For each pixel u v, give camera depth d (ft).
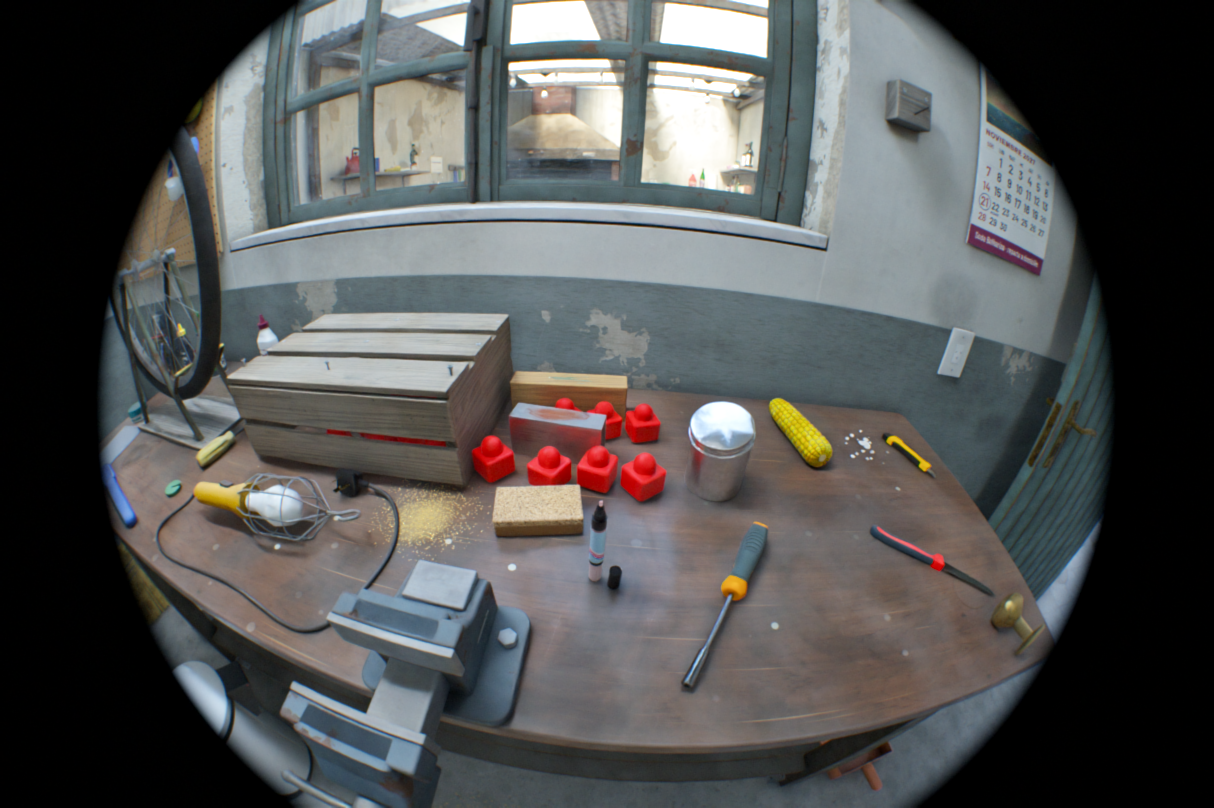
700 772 2.210
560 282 2.370
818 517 1.688
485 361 1.951
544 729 0.911
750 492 1.838
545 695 1.006
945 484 1.868
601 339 2.540
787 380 2.567
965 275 2.014
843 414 2.529
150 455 1.598
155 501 1.306
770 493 1.833
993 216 1.734
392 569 1.342
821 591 1.336
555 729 0.913
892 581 1.339
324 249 2.328
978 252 1.911
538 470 1.732
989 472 2.810
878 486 1.872
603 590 1.358
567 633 1.200
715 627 1.179
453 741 2.319
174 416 1.953
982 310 2.107
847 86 1.585
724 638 1.190
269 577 1.180
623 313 2.440
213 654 2.662
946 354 2.298
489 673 1.006
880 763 2.347
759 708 0.962
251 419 1.677
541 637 1.180
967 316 2.154
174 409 2.031
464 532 1.546
